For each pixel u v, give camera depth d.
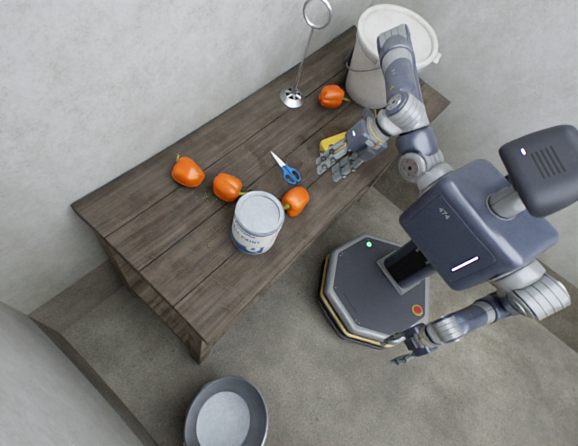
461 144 1.745
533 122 1.506
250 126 1.284
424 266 1.523
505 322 2.083
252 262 1.070
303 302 1.880
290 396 1.684
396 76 0.900
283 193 1.195
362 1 1.557
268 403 1.653
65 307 1.466
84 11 0.706
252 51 1.178
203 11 0.913
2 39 0.646
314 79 1.450
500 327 2.063
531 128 1.523
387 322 1.657
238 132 1.262
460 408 1.831
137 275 1.529
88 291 1.509
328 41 1.560
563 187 0.795
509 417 1.866
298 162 1.263
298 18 1.259
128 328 1.664
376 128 0.884
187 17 0.887
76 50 0.743
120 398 1.554
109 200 1.061
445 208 1.040
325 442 1.641
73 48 0.736
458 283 1.123
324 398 1.711
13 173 0.839
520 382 1.954
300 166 1.257
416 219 1.149
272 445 1.593
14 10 0.631
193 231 1.073
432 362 1.895
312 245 2.032
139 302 1.718
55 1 0.662
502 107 1.541
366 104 1.428
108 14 0.741
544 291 0.974
